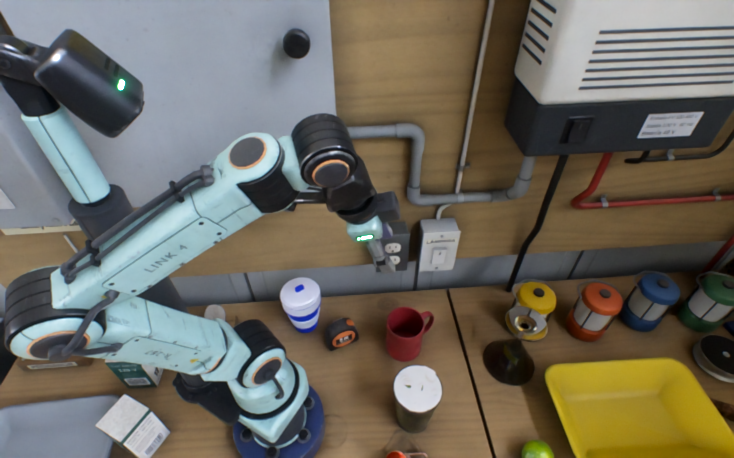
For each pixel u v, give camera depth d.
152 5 0.457
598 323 0.892
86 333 0.343
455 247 0.867
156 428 0.758
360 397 0.849
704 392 0.792
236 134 0.575
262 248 0.890
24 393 0.860
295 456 0.726
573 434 0.754
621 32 0.504
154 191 0.630
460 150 0.756
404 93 0.670
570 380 0.837
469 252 0.956
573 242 0.962
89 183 0.392
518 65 0.618
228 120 0.559
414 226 0.882
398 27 0.598
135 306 0.409
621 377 0.842
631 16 0.492
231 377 0.554
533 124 0.598
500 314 0.996
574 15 0.486
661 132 0.622
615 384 0.844
